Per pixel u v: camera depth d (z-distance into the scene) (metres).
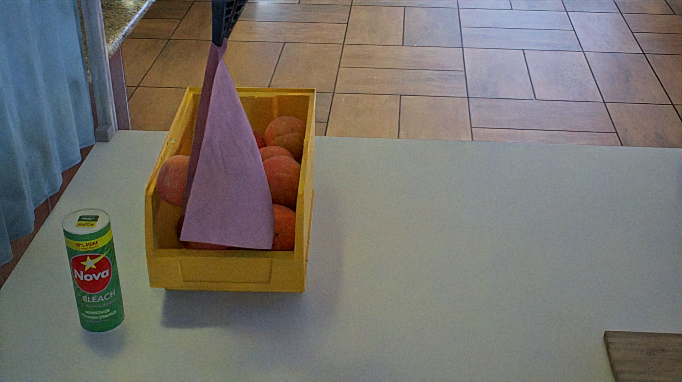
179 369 1.263
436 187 1.698
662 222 1.593
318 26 4.869
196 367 1.266
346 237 1.552
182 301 1.397
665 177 1.731
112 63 2.856
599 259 1.494
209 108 1.177
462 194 1.676
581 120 3.878
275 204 1.391
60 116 1.705
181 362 1.275
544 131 3.787
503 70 4.349
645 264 1.482
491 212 1.622
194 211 1.221
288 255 1.317
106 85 1.824
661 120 3.879
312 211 1.619
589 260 1.492
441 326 1.345
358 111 3.953
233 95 1.218
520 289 1.423
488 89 4.156
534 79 4.256
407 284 1.435
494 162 1.783
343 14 5.034
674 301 1.396
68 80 1.752
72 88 1.767
